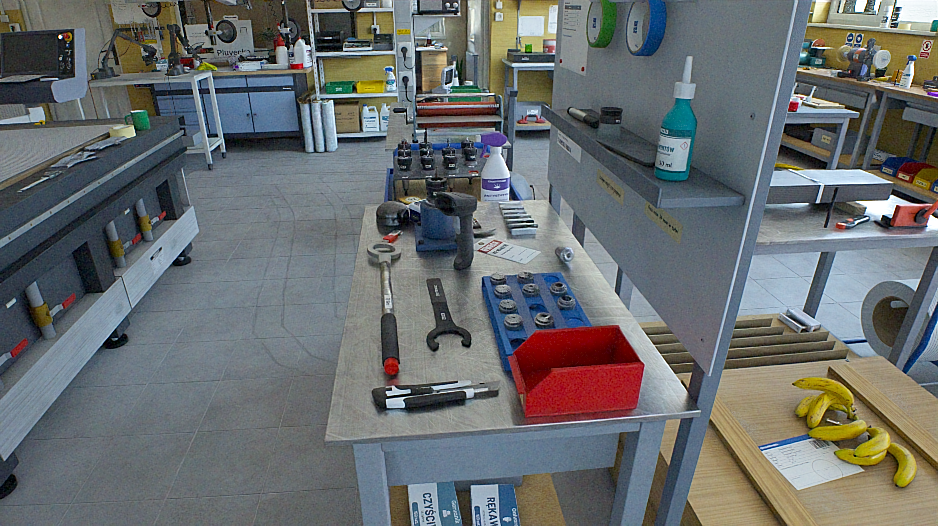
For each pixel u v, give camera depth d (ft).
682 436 2.616
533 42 20.015
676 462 2.688
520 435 2.513
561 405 2.383
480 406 2.467
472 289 3.477
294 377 7.351
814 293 7.340
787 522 3.687
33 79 11.648
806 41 17.632
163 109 17.648
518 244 4.120
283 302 9.209
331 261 10.670
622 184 3.202
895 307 6.695
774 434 4.565
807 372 5.339
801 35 1.771
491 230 4.308
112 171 7.627
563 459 2.880
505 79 20.228
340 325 8.547
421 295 3.408
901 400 4.916
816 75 15.731
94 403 6.819
